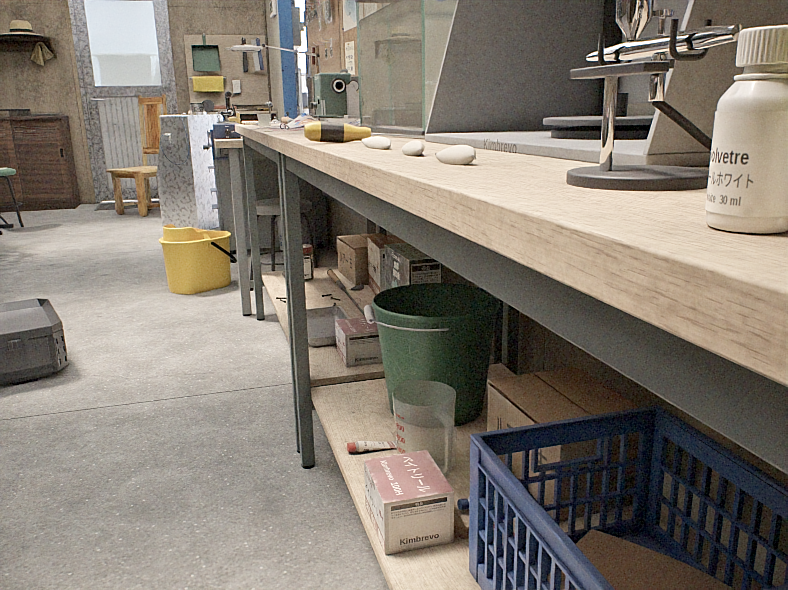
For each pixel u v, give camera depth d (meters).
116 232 5.028
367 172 0.633
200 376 2.258
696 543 0.936
